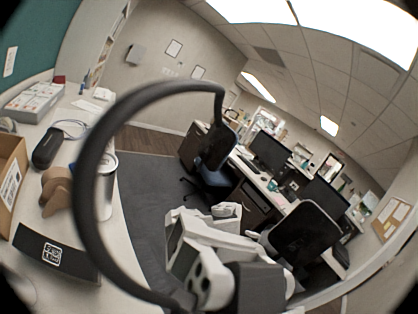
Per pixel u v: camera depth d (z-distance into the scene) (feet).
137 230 3.288
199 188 5.939
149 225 3.655
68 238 0.470
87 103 1.809
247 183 4.595
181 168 7.222
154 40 5.730
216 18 5.542
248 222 4.280
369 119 4.317
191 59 7.590
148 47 5.823
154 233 3.519
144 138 7.664
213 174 5.218
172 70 7.444
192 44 6.960
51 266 0.192
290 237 2.669
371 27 0.946
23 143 0.406
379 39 0.997
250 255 0.232
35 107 0.742
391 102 2.123
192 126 6.983
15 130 0.443
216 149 4.628
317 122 13.065
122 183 4.340
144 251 2.873
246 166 5.066
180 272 0.171
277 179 4.590
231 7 4.045
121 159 5.253
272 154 5.407
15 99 0.479
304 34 3.354
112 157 0.693
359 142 7.576
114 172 0.644
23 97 0.616
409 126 1.642
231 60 9.031
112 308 0.305
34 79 0.905
